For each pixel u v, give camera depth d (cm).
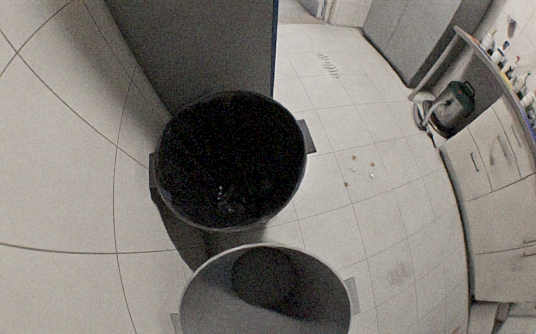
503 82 31.1
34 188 12.4
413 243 86.1
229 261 67.1
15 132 9.0
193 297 40.4
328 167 104.4
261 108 56.5
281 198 51.5
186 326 33.3
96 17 23.0
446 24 57.8
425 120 106.0
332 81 129.2
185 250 63.8
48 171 15.7
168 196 43.9
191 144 62.6
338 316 36.9
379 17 120.1
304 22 165.8
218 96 54.6
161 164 48.3
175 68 57.3
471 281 65.2
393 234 89.2
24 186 10.6
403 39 107.3
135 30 37.5
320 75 131.3
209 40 50.8
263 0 40.7
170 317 33.5
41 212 13.0
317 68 134.4
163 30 41.7
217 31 48.3
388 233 89.6
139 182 44.8
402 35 106.0
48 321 6.6
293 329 51.3
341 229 92.0
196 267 68.7
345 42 152.4
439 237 85.3
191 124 58.6
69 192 19.9
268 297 80.2
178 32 44.4
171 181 50.0
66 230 17.3
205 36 48.9
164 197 42.7
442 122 108.3
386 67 140.7
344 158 106.3
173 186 51.0
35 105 12.4
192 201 59.7
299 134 48.8
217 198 92.7
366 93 125.8
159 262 43.4
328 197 98.3
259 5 42.2
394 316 70.3
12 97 7.4
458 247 80.2
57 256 13.8
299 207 96.8
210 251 89.1
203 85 69.4
